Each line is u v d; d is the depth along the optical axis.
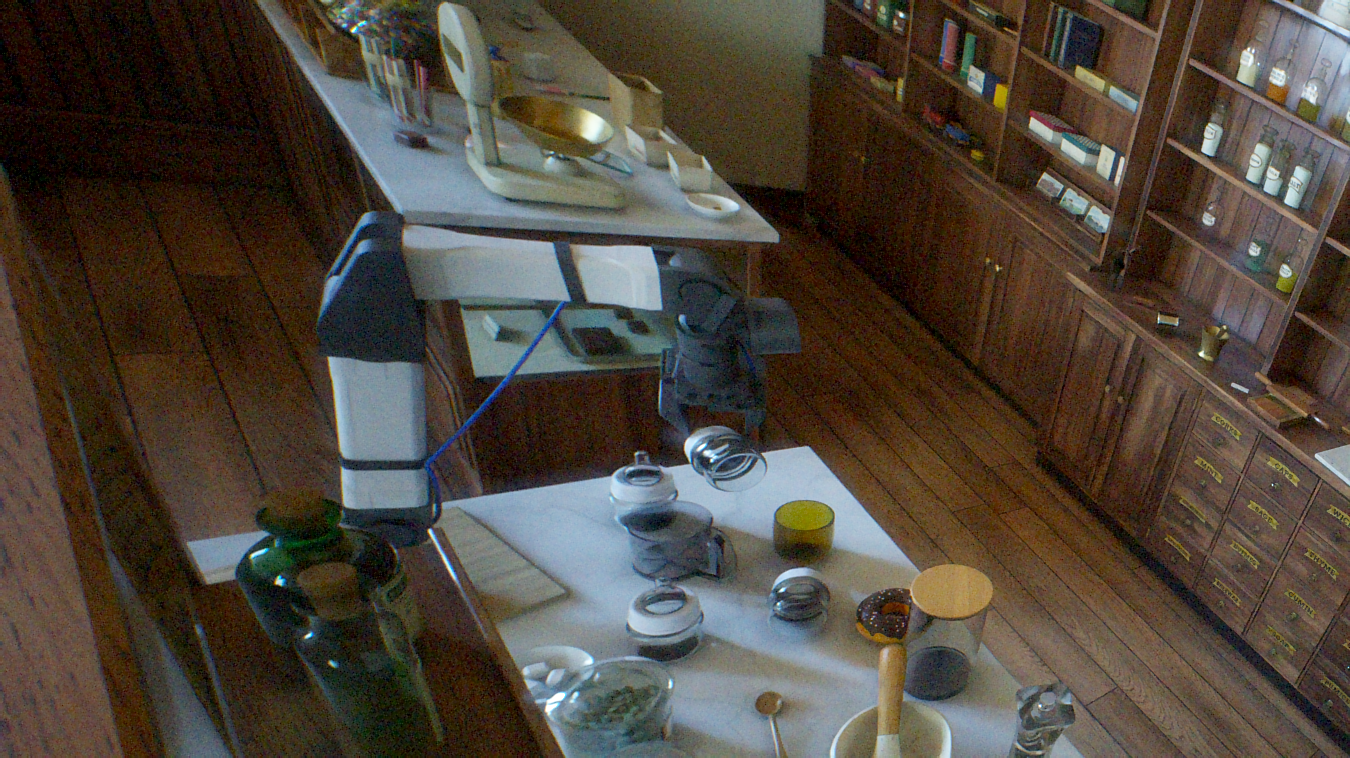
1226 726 2.326
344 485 0.744
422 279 0.682
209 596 0.407
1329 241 2.250
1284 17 2.355
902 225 3.346
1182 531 2.598
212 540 0.813
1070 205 2.994
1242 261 2.588
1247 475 2.362
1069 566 2.618
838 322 3.264
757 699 0.910
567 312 1.958
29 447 0.216
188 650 0.423
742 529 1.115
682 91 3.173
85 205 2.127
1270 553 2.392
